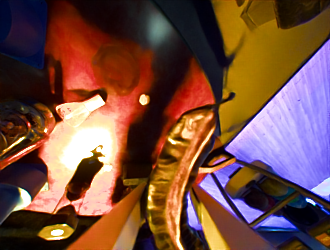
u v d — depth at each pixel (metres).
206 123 0.080
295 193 0.530
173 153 0.083
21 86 0.245
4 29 0.158
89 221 0.863
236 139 1.319
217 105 0.086
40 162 0.337
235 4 0.697
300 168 2.272
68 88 0.268
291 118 1.395
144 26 0.249
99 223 0.057
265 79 1.022
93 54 0.250
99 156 0.369
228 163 0.317
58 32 0.221
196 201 0.079
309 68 1.085
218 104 0.088
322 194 4.005
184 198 0.095
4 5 0.148
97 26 0.231
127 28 0.244
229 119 1.146
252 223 0.604
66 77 0.257
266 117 1.268
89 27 0.229
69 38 0.229
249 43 0.832
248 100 1.090
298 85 1.156
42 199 0.403
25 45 0.193
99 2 0.216
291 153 1.852
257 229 4.025
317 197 0.476
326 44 1.002
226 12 0.705
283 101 1.213
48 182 0.376
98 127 0.331
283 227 5.343
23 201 0.300
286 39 0.890
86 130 0.326
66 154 0.345
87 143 0.345
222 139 1.265
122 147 0.384
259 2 0.622
